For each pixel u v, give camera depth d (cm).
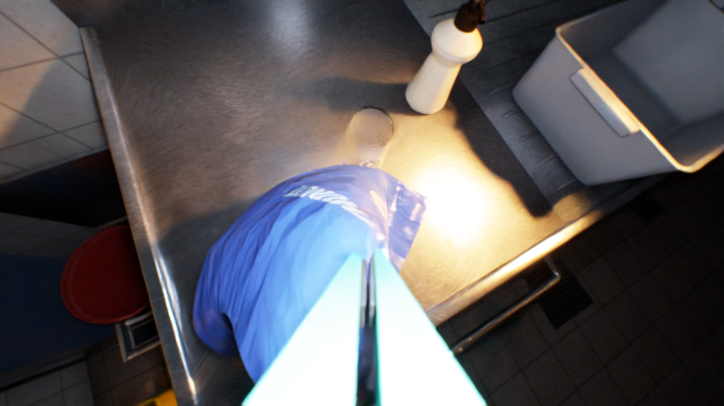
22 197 61.8
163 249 30.4
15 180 56.7
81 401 89.5
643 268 135.0
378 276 8.0
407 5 49.2
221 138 35.8
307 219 12.6
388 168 37.1
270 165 35.3
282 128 37.3
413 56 44.7
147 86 37.1
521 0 53.6
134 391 95.5
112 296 70.9
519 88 41.3
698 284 135.8
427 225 35.0
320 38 43.7
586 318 123.2
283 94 39.2
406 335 5.6
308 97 39.6
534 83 38.5
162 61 38.7
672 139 41.2
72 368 91.3
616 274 132.4
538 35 50.6
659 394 115.8
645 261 136.5
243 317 13.1
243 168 34.7
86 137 56.7
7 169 54.9
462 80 44.6
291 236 12.5
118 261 75.3
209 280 19.2
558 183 39.9
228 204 32.9
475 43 29.2
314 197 15.3
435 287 32.5
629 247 138.1
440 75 33.3
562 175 40.5
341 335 5.6
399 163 37.6
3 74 40.0
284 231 13.3
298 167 35.6
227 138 35.9
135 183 31.8
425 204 35.8
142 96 36.5
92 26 38.7
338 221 11.1
